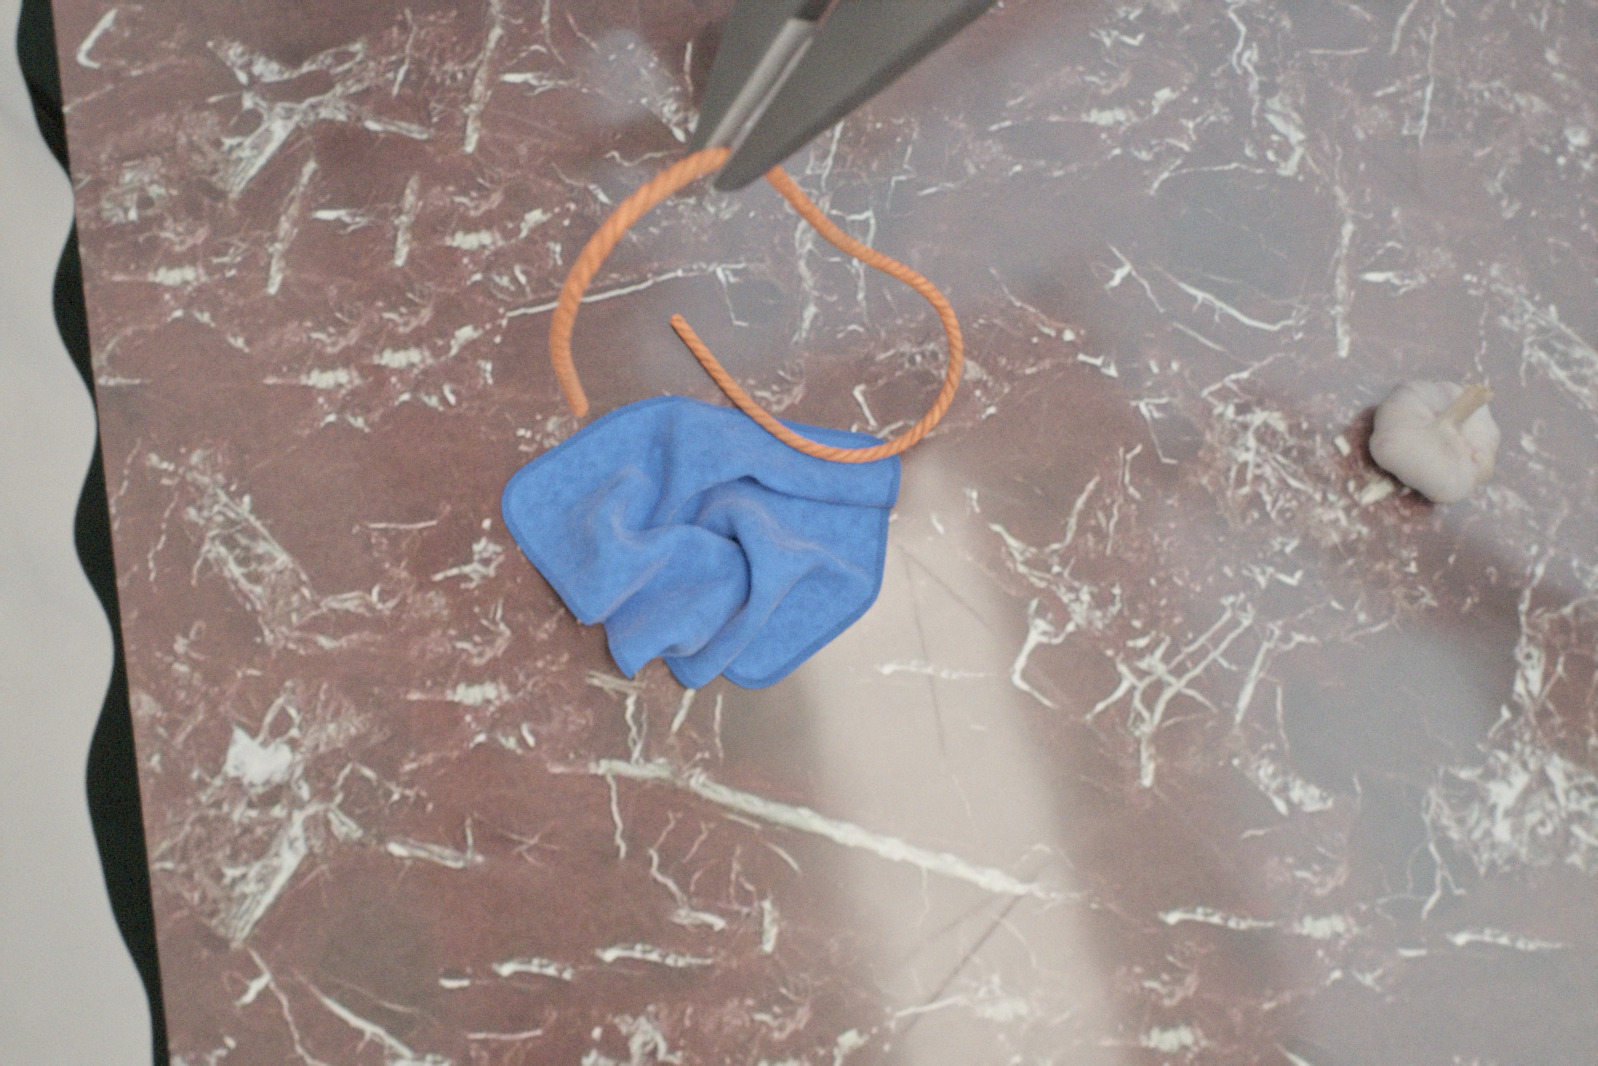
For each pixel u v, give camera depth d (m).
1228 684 0.626
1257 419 0.660
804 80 0.399
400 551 0.637
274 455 0.649
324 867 0.600
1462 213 0.690
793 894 0.599
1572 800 0.614
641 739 0.616
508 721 0.617
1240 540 0.644
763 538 0.603
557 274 0.675
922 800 0.610
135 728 0.614
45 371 0.615
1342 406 0.662
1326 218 0.688
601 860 0.602
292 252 0.676
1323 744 0.619
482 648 0.626
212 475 0.646
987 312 0.672
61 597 0.593
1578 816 0.612
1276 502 0.649
